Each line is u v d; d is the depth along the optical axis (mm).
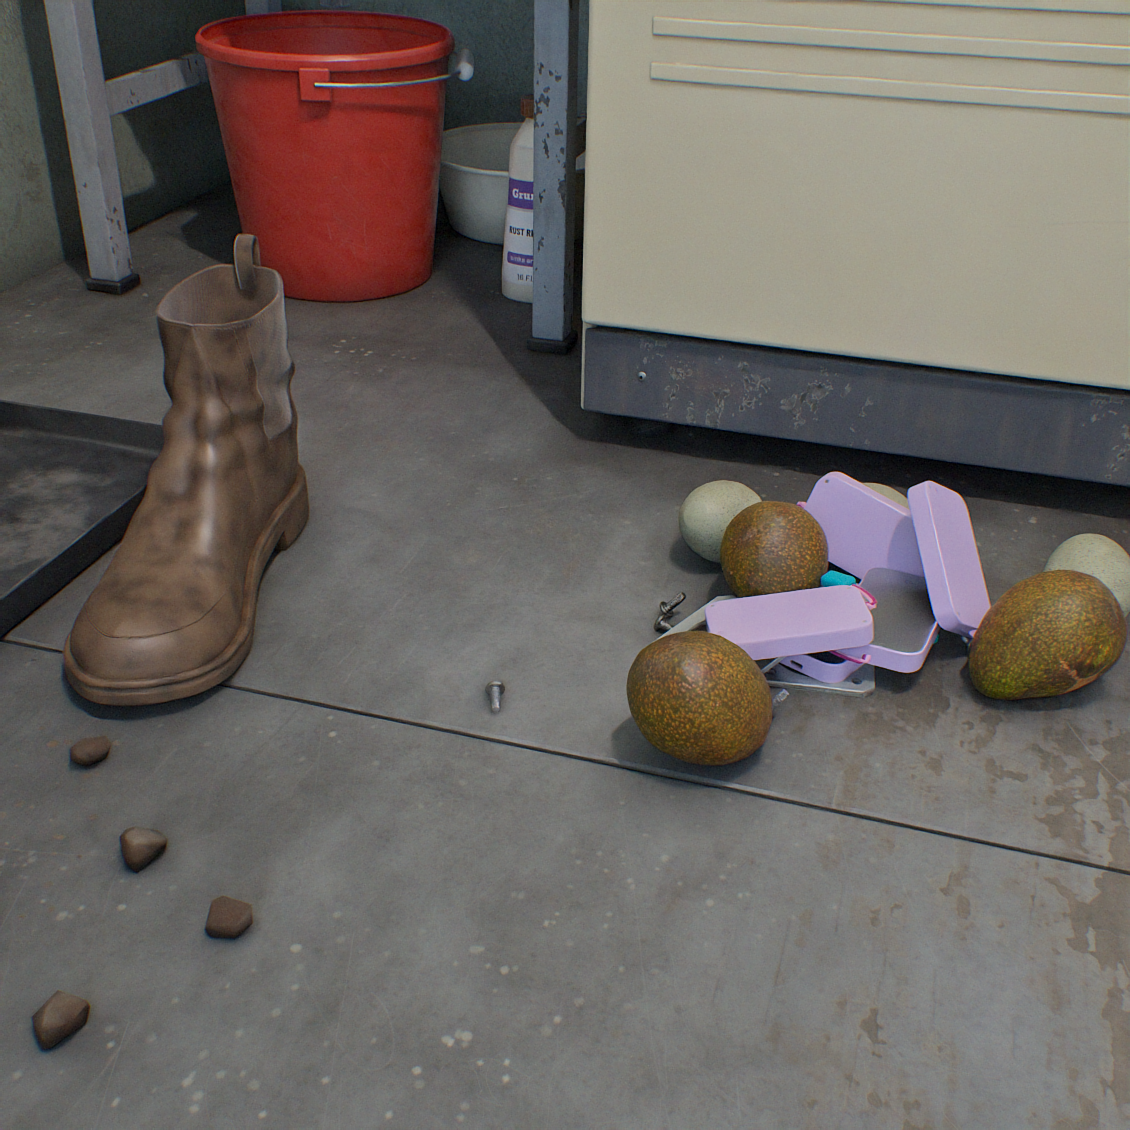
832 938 680
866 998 648
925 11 918
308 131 1342
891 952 673
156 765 786
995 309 996
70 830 738
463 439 1166
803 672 867
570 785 776
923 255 993
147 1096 594
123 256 1454
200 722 821
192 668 826
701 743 749
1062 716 842
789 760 800
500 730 819
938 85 935
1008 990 654
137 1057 612
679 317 1070
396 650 890
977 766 799
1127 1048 627
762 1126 587
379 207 1403
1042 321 991
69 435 1135
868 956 670
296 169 1366
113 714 826
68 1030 615
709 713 741
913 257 996
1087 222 951
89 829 739
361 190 1384
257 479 943
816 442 1095
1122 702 856
